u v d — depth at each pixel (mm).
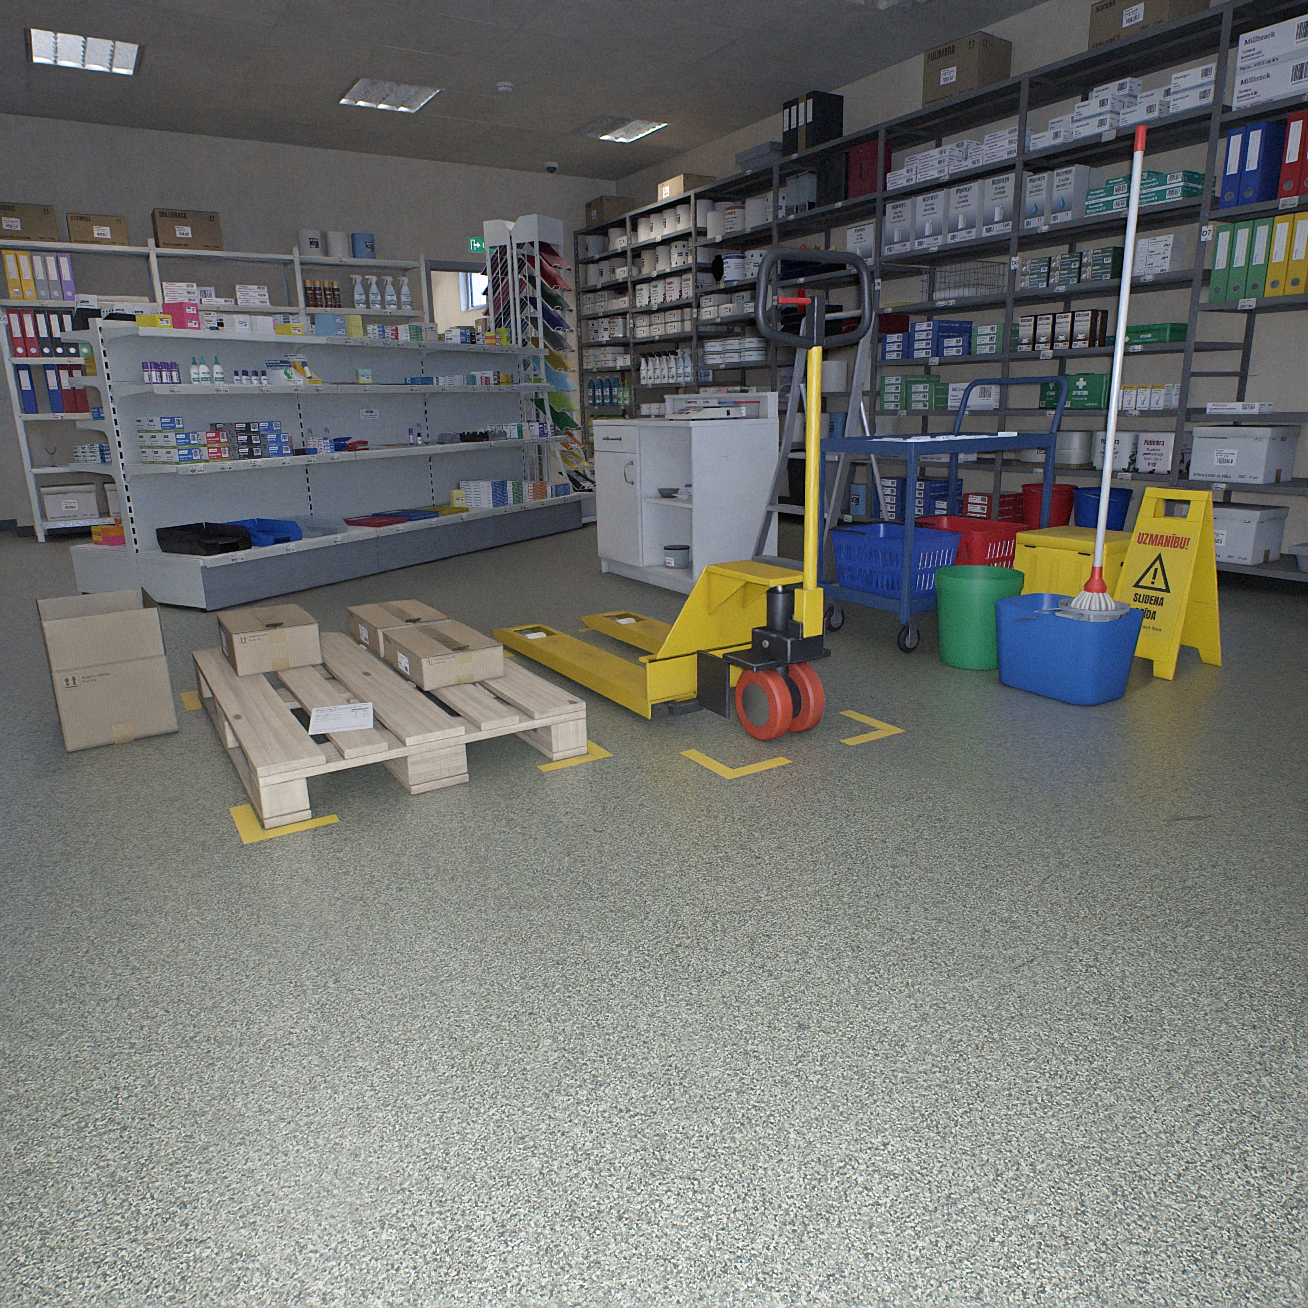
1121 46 4272
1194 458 4318
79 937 1644
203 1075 1296
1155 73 4634
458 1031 1376
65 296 6533
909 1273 980
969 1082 1251
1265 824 1969
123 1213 1074
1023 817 2028
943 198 5263
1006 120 5369
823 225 6657
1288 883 1732
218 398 4716
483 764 2396
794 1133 1171
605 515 4879
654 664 2590
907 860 1853
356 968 1536
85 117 6657
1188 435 4422
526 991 1467
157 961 1567
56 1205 1086
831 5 5053
